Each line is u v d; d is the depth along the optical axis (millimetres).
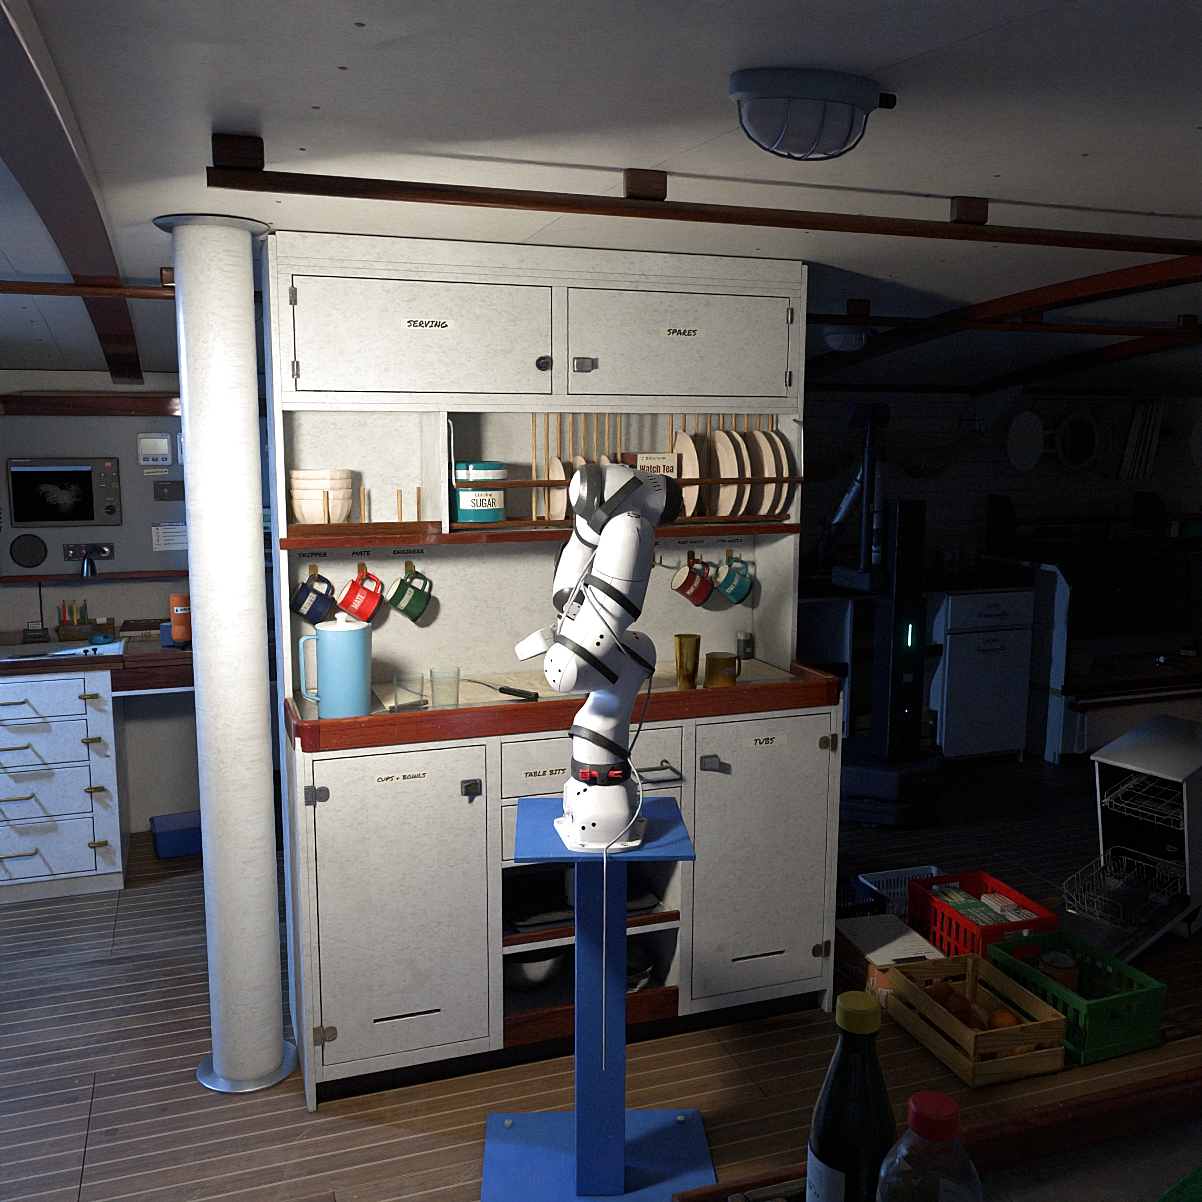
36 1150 2509
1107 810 3735
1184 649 6159
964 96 1479
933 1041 2887
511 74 1421
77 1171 2438
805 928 3046
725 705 2864
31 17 1184
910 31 1188
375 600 2939
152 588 4521
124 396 4138
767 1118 2632
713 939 2954
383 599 3027
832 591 4928
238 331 2529
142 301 3418
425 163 1992
